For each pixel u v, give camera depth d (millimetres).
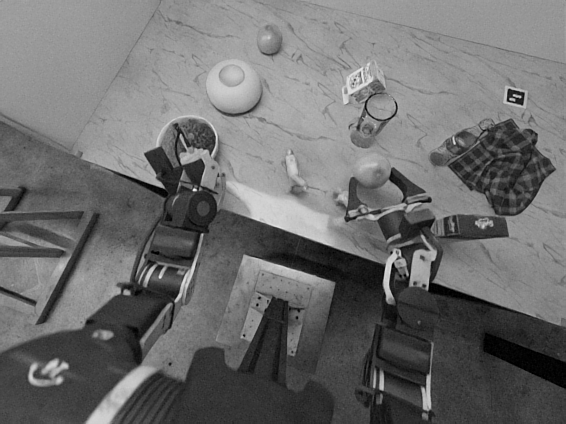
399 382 350
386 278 391
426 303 360
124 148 683
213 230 1394
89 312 1305
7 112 529
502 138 621
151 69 747
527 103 680
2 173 1523
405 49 738
